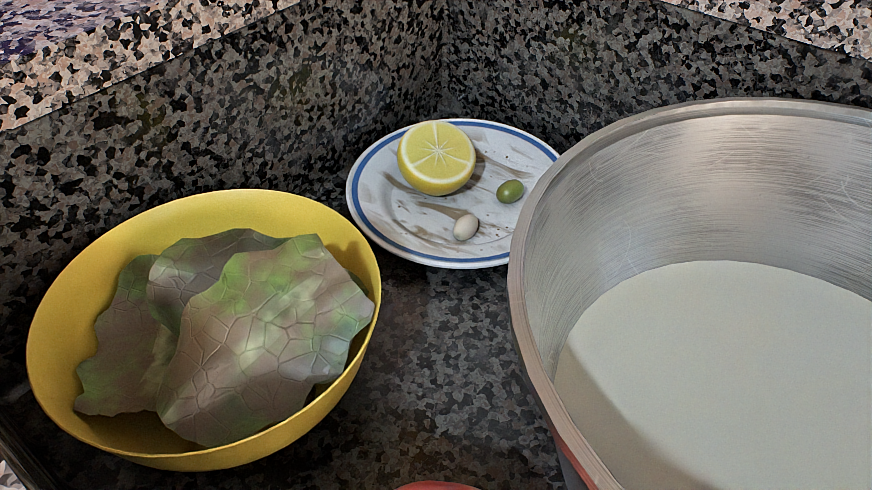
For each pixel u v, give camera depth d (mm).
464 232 440
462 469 332
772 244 374
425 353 385
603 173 325
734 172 355
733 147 347
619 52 436
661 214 361
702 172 353
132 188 368
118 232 357
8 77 291
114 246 357
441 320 403
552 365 320
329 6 421
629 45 428
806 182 352
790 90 377
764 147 347
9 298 340
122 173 359
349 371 292
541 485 326
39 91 304
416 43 509
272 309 305
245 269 296
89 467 335
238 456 278
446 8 515
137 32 328
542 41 472
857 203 347
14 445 216
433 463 335
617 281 370
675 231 370
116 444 303
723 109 340
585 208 324
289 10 397
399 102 527
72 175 336
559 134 510
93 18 318
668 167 346
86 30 309
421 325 400
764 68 379
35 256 341
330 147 486
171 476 331
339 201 485
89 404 305
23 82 297
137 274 357
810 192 354
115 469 334
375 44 472
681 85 420
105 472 333
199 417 289
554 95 492
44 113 311
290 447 342
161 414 280
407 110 541
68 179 336
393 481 328
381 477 330
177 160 383
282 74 416
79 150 333
